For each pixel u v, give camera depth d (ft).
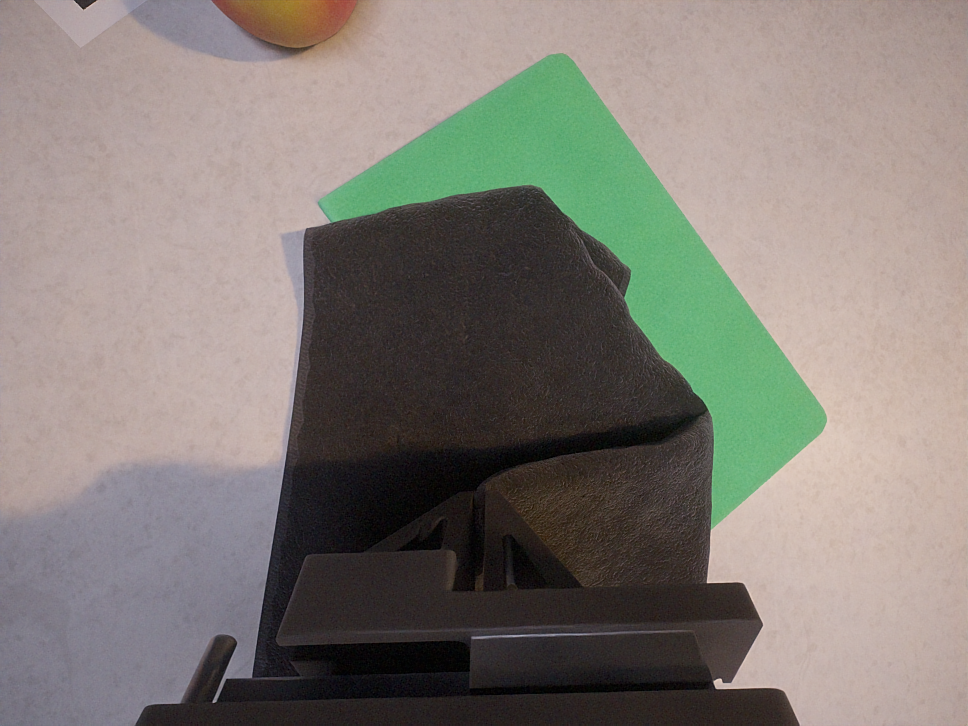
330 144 0.626
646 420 0.617
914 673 0.679
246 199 0.607
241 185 0.608
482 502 0.451
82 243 0.578
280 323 0.601
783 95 0.721
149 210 0.591
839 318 0.705
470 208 0.587
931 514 0.701
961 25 0.774
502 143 0.647
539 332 0.596
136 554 0.561
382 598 0.285
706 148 0.698
